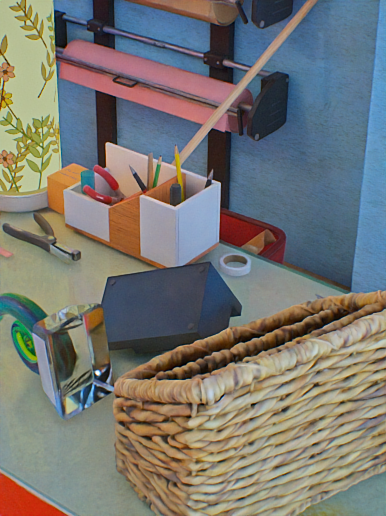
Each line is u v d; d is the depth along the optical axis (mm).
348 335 1135
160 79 3250
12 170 1838
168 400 1096
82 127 3852
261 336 1393
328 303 1374
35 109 1791
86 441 1374
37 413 1421
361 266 2973
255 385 1091
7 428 1393
